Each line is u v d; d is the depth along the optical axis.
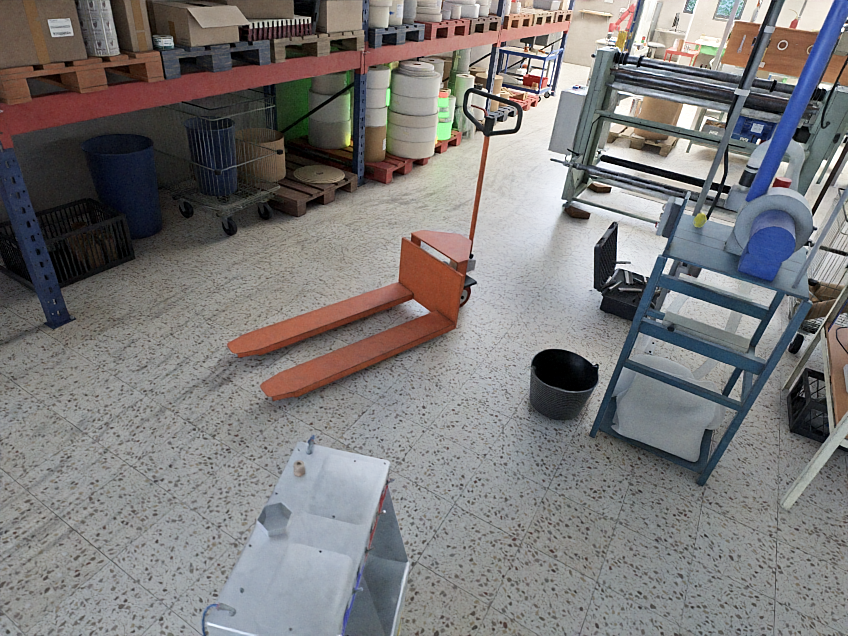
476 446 2.462
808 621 1.907
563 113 4.470
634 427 2.438
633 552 2.082
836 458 2.599
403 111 5.027
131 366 2.688
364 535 1.127
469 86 6.082
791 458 2.573
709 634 1.841
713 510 2.280
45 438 2.272
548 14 7.387
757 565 2.079
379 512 1.261
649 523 2.199
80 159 3.833
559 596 1.910
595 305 3.578
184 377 2.659
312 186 4.477
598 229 4.617
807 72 1.736
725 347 2.082
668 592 1.957
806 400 2.657
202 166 3.581
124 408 2.454
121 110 2.789
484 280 3.717
